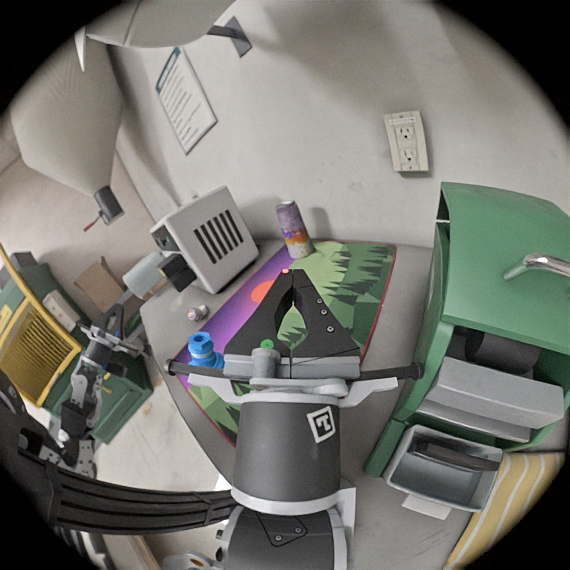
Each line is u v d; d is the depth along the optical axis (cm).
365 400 19.1
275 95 29.5
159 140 66.5
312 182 44.5
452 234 8.6
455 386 7.4
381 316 27.6
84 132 33.1
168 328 48.9
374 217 40.7
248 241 54.6
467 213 7.9
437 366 9.0
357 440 15.8
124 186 135.8
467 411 7.2
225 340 36.1
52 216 81.5
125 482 65.3
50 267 91.2
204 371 10.4
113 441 99.9
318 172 41.2
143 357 189.7
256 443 6.1
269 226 68.6
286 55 19.2
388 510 7.9
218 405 24.9
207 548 31.1
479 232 7.3
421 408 10.2
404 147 22.5
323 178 41.7
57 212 85.1
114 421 107.4
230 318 41.1
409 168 24.7
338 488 5.0
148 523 7.5
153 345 45.0
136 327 152.9
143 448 93.7
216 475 73.8
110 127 45.7
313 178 43.4
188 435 100.1
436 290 13.0
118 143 99.2
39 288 62.4
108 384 106.6
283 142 39.7
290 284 14.0
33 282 56.5
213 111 40.7
